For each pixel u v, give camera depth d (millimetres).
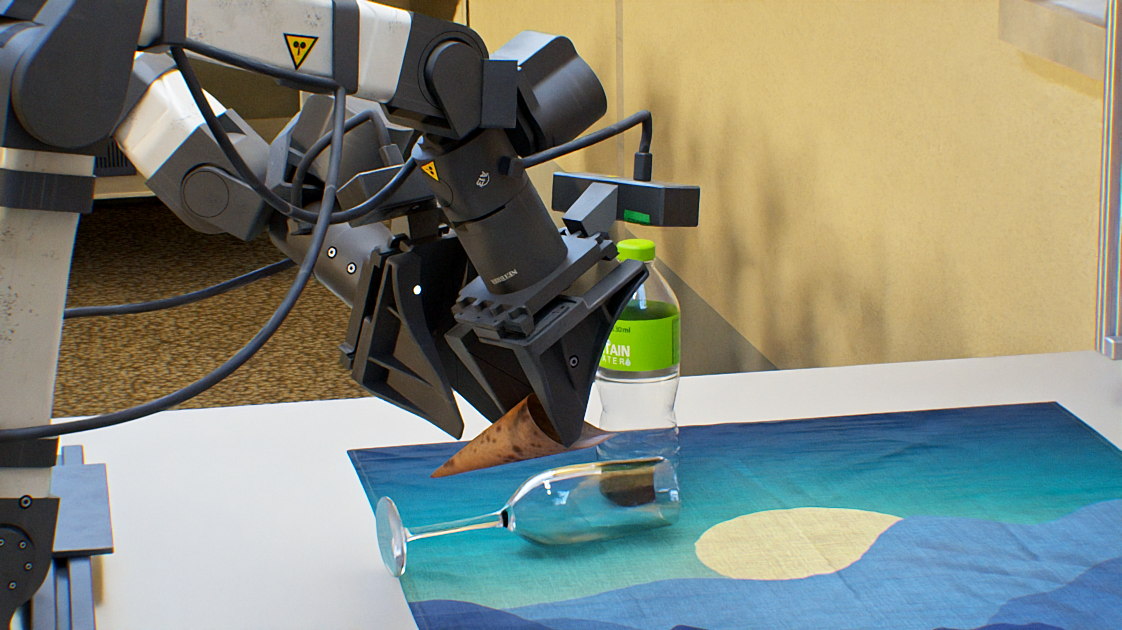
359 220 1742
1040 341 3127
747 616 1880
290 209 1617
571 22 5539
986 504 2105
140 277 6815
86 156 1522
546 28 5794
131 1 1507
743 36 4276
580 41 5466
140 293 6655
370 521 2091
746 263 4344
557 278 1717
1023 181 3146
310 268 1543
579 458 2234
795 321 4094
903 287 3590
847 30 3755
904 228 3571
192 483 2191
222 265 6925
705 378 2462
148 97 1848
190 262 6963
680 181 4733
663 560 1992
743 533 2047
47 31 1484
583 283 5591
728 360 4494
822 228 3928
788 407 2369
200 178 1840
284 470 2219
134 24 1511
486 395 1807
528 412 1745
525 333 1702
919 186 3502
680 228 4755
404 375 1791
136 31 1512
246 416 2370
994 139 3229
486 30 6501
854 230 3781
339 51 1604
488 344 1774
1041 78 3073
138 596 1942
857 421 2322
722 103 4425
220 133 1566
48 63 1485
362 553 2021
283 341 6195
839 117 3815
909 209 3546
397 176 1705
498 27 6344
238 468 2227
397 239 1784
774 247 4180
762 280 4259
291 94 7651
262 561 2008
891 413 2343
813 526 2060
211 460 2249
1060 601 1900
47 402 1547
